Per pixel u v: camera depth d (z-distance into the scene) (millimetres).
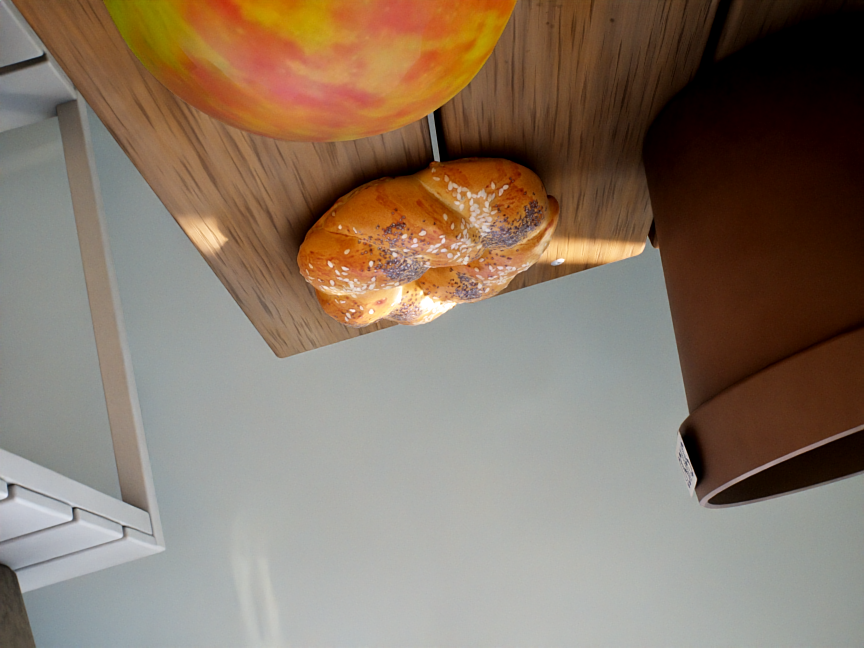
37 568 525
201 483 622
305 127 156
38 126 719
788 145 292
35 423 644
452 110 299
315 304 406
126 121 260
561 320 640
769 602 573
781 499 592
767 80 304
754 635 568
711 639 569
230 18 136
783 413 269
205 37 140
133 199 693
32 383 653
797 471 375
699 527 590
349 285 333
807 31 307
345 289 336
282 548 605
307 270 336
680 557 585
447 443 619
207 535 611
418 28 143
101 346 606
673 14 284
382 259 323
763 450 274
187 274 671
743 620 571
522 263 353
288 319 412
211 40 140
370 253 322
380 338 645
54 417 644
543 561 591
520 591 586
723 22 301
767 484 368
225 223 324
